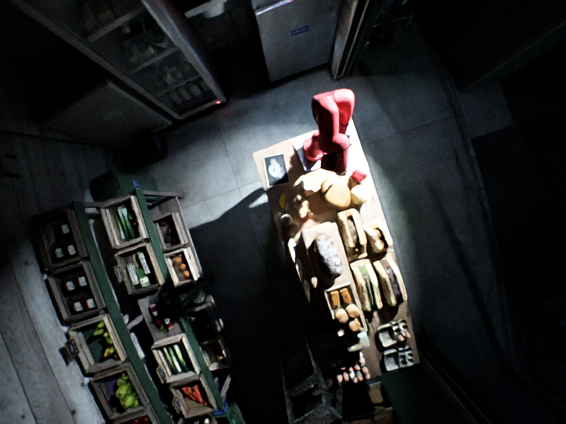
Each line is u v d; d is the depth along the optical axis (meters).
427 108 1.795
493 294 1.817
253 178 2.000
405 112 1.820
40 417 0.887
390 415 1.546
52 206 1.285
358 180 1.068
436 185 1.829
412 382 1.727
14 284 0.960
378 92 1.835
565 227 1.705
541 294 1.764
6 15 1.026
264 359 2.099
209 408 1.403
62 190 1.388
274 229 2.008
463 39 1.505
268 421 2.145
